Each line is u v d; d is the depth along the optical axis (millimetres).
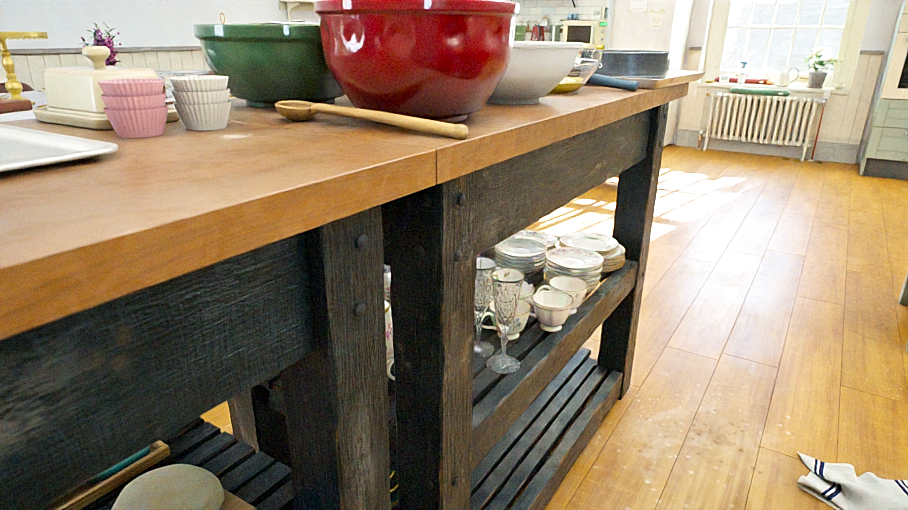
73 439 408
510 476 1487
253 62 854
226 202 421
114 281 358
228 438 912
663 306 2418
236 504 770
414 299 783
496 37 727
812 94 5139
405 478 910
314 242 555
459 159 664
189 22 4446
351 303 603
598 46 5504
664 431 1659
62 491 408
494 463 1389
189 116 707
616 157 1318
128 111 647
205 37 863
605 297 1424
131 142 640
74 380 400
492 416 986
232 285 496
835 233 3322
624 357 1743
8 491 379
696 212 3689
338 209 512
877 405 1784
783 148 5369
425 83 709
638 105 1206
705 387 1867
